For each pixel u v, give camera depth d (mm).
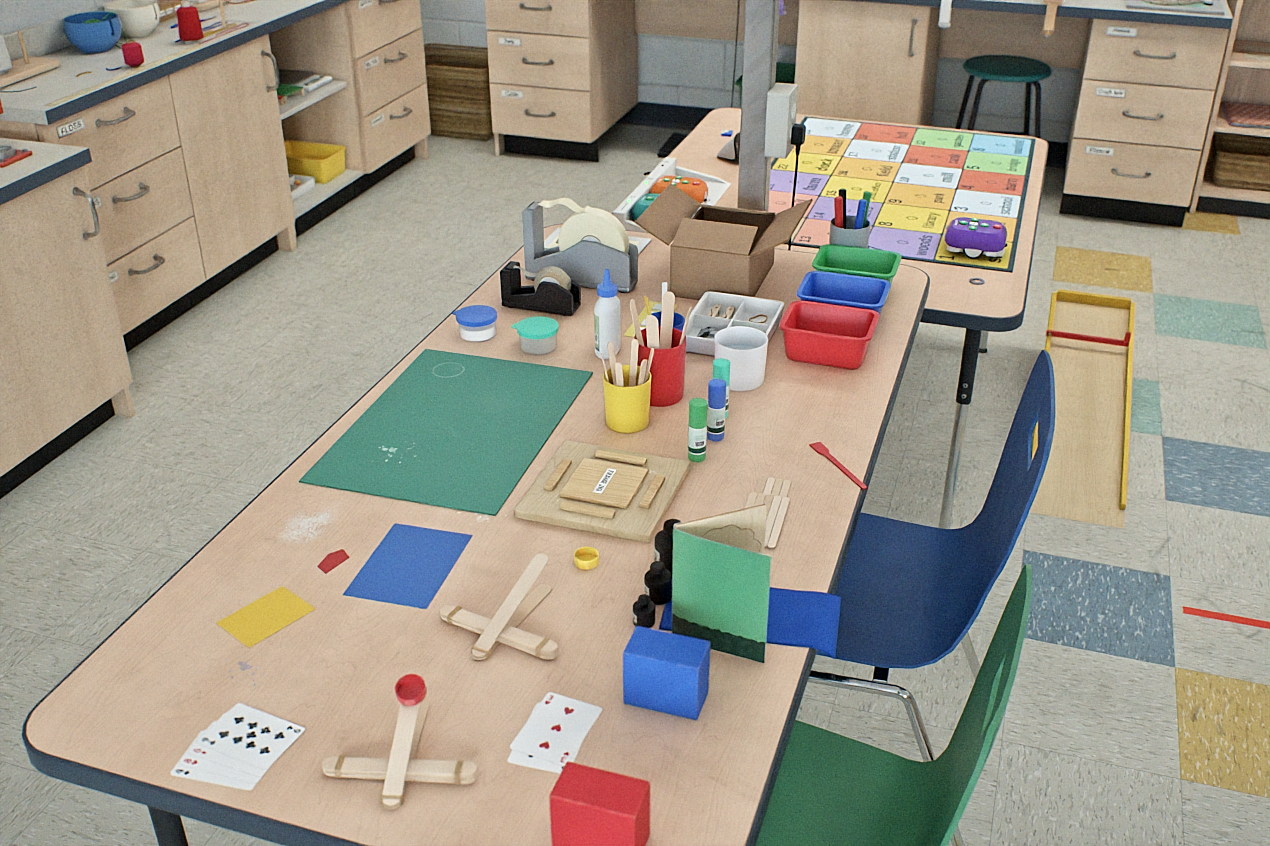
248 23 3757
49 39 3461
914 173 3061
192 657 1359
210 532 2800
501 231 4345
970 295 2454
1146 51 4078
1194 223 4417
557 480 1631
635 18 5105
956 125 4752
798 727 1704
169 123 3465
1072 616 2545
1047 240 4277
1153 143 4210
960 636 1808
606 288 1918
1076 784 2153
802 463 1699
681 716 1279
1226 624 2521
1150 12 3996
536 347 1997
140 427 3198
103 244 3292
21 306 2787
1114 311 3427
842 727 2275
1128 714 2300
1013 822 2082
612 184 4754
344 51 4328
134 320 3459
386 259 4134
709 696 1307
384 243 4253
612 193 4670
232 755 1232
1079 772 2177
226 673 1337
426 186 4739
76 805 2112
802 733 1696
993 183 3001
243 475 3003
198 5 3896
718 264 2105
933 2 4191
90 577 2657
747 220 2262
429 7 5442
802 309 2004
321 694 1309
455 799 1186
